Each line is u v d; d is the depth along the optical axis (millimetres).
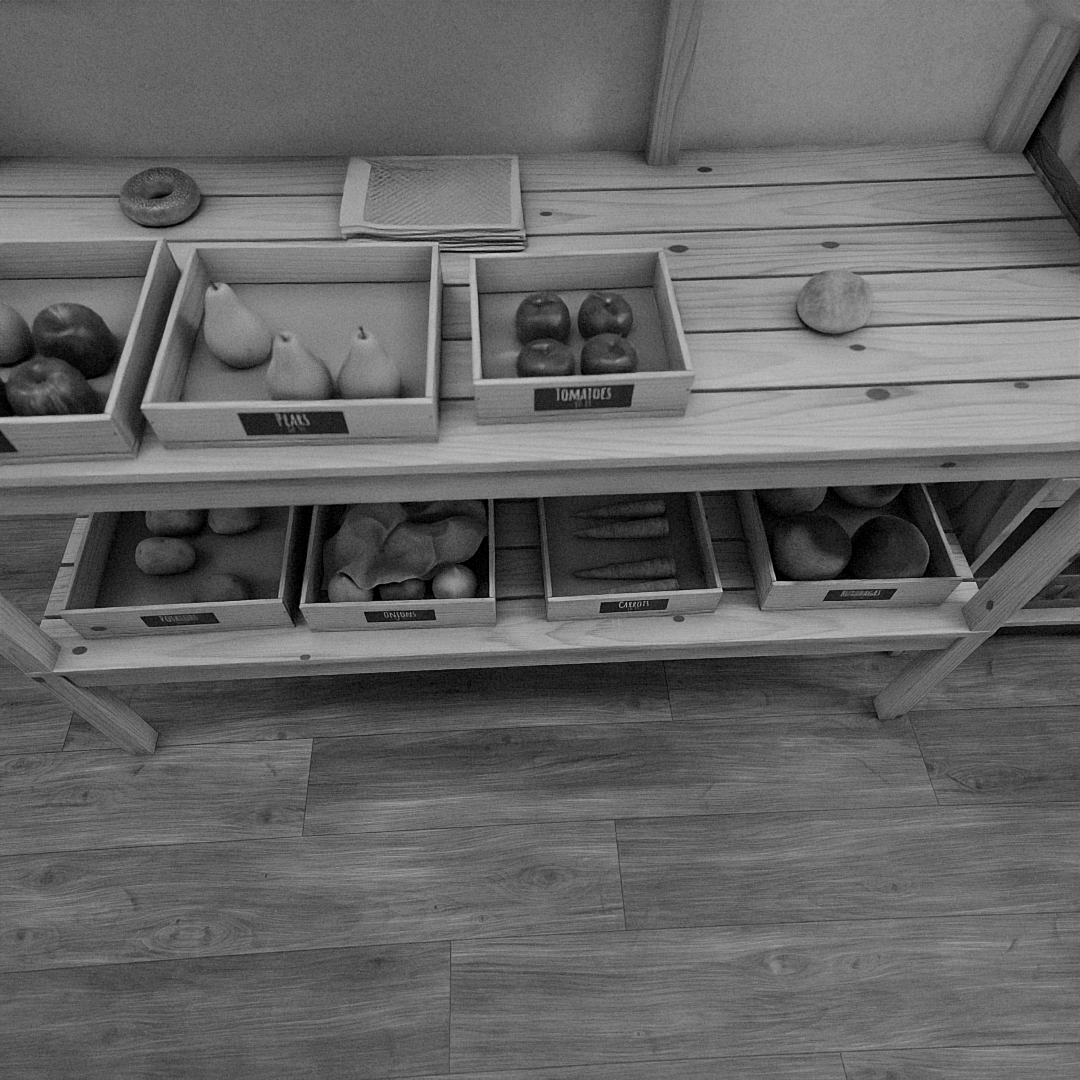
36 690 1653
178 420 838
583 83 1144
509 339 962
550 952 1394
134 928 1411
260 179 1155
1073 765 1590
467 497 935
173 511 1341
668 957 1392
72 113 1148
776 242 1089
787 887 1457
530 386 854
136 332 885
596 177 1169
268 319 976
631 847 1491
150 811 1521
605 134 1207
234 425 848
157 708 1633
